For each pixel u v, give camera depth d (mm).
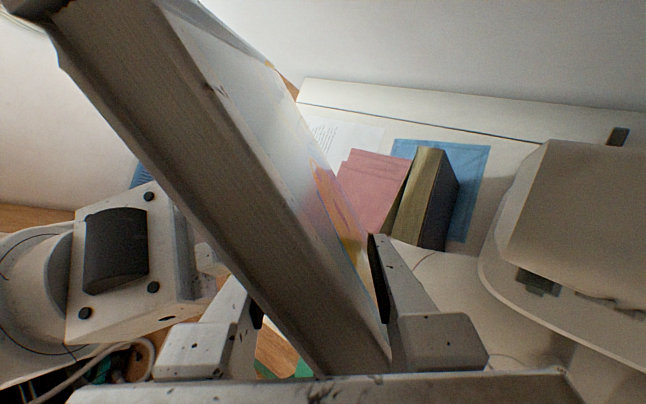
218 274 170
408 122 520
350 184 553
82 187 1880
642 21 251
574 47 304
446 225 428
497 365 389
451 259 442
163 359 58
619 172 159
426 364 54
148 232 159
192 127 54
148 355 1977
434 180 304
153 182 173
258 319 78
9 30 1435
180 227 165
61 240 161
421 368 55
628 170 158
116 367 1966
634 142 360
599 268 158
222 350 58
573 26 281
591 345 286
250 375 71
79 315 144
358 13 382
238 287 78
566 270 170
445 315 62
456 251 441
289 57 598
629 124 365
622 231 153
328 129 610
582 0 253
